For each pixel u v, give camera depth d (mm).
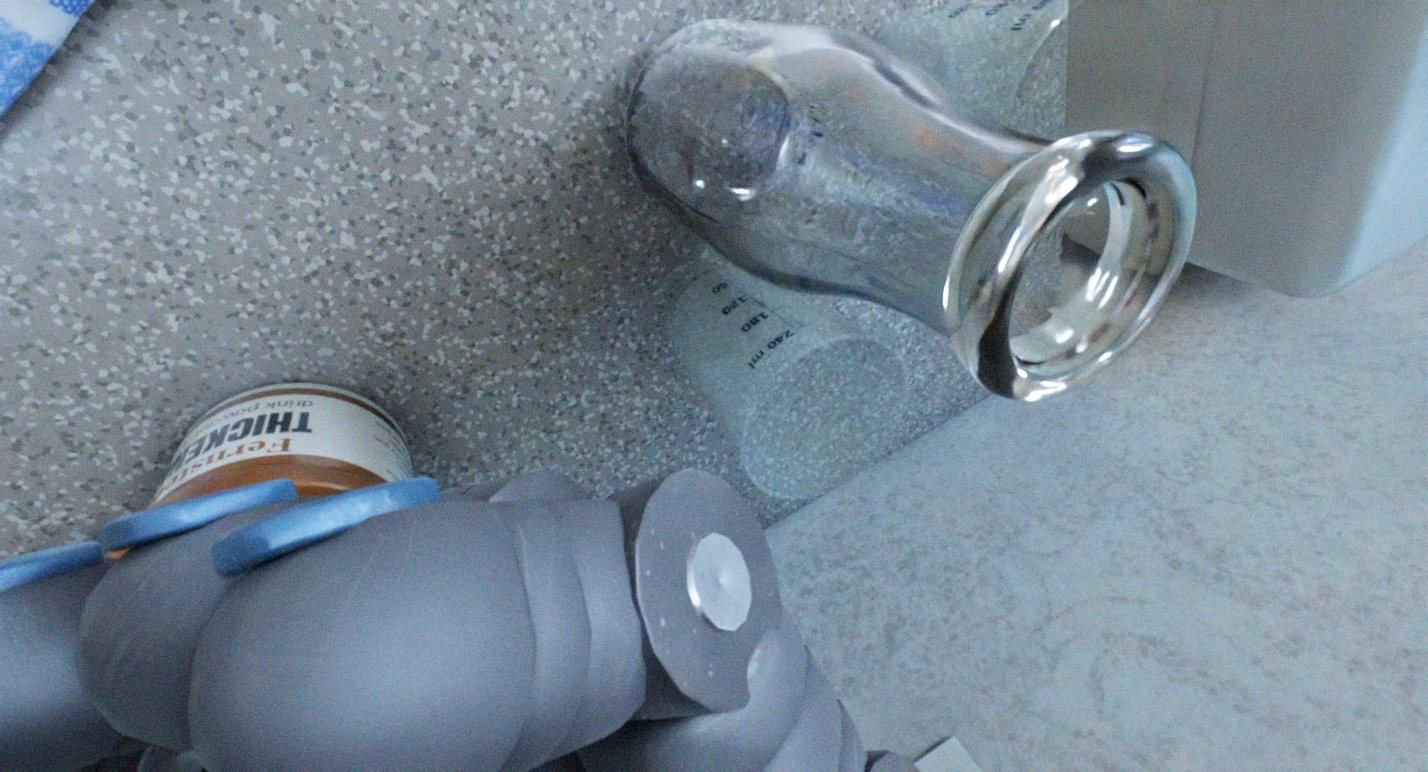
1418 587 291
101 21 185
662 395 327
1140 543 341
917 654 332
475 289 264
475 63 226
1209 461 365
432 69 222
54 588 56
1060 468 390
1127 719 284
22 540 240
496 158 243
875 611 356
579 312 287
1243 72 350
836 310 347
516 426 301
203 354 235
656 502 53
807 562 393
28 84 180
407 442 283
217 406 242
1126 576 330
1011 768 283
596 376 306
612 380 311
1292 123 342
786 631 61
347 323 250
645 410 327
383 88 219
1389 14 292
